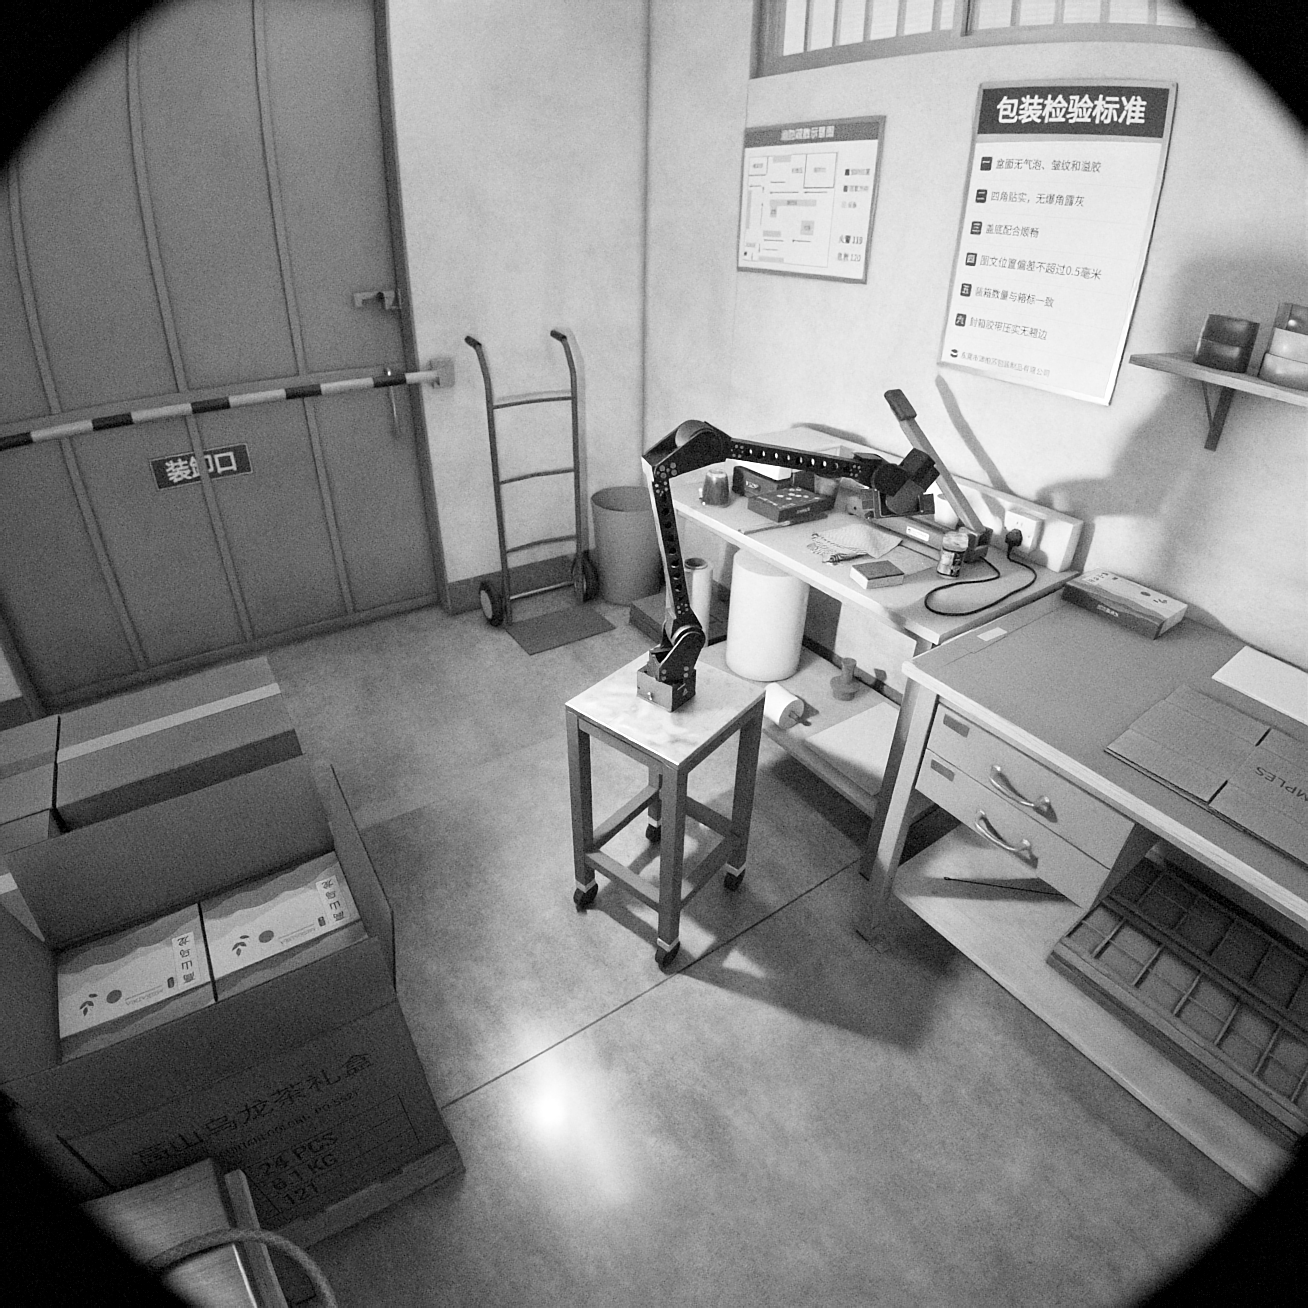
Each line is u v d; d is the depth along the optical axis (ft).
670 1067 4.753
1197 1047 3.913
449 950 5.498
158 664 8.480
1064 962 4.670
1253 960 4.400
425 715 8.124
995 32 5.135
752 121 7.231
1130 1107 4.412
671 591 4.510
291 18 6.330
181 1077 2.568
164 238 6.656
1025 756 4.010
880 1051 4.863
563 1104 4.503
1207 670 4.443
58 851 3.103
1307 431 4.129
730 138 7.562
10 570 7.050
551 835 6.597
